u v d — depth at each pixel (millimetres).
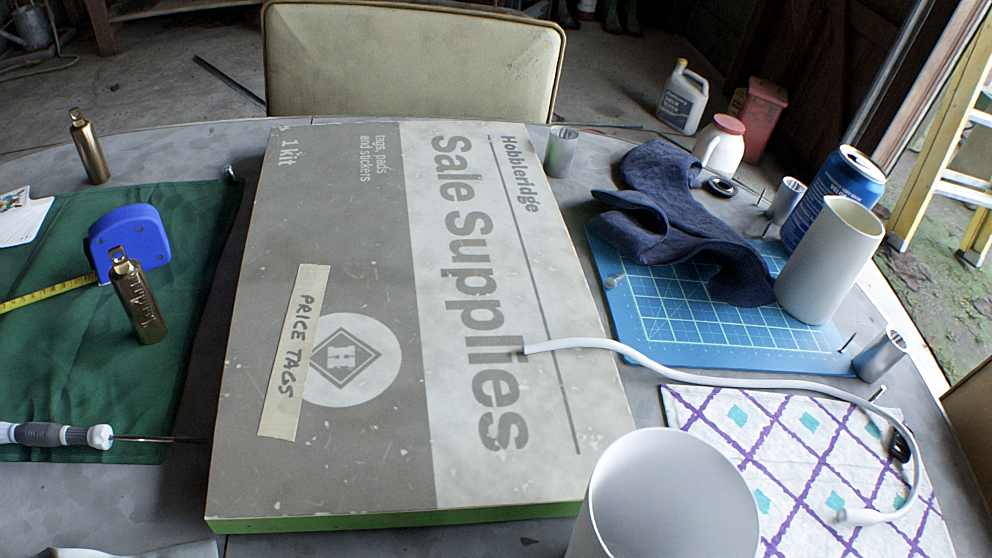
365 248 442
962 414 434
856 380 435
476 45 607
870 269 1737
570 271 438
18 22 2377
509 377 379
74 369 408
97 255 429
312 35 626
